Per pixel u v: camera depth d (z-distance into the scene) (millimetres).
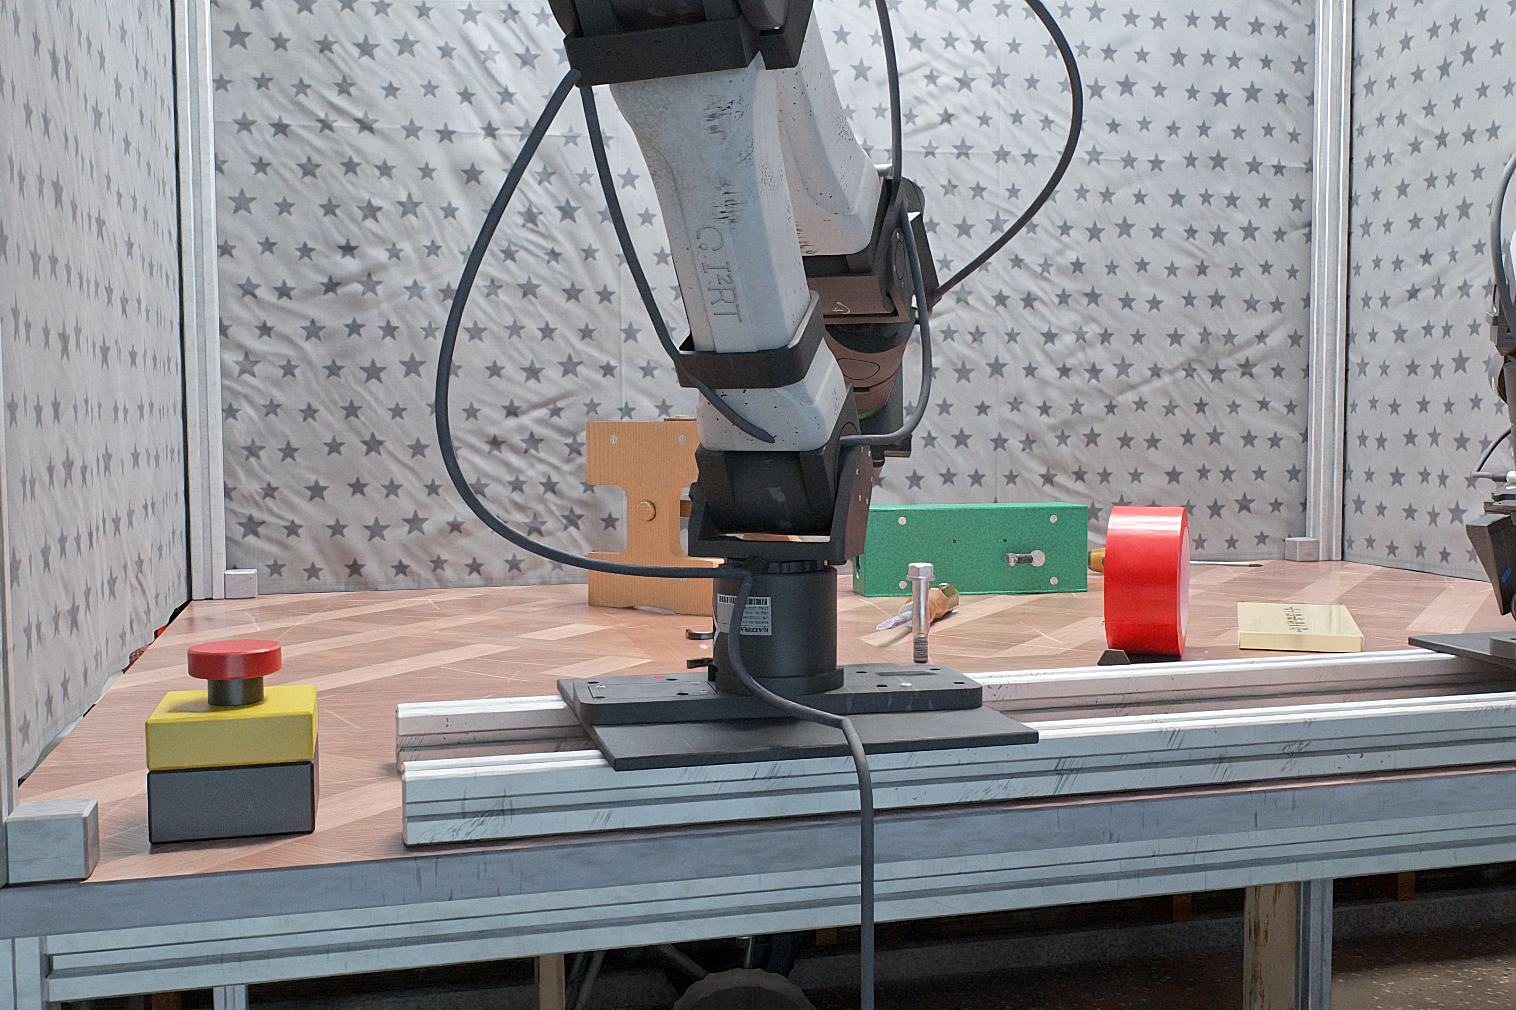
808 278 796
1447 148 1616
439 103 1528
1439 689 912
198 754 633
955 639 1189
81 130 967
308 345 1512
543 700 791
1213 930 2973
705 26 585
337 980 2608
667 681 753
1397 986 2782
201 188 1443
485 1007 2633
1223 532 1793
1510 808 753
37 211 827
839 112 755
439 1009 2613
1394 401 1702
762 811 663
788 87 696
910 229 814
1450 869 3171
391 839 638
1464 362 1594
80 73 970
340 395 1521
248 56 1483
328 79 1499
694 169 633
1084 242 1722
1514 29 1515
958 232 1683
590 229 1573
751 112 617
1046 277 1709
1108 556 1070
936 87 1667
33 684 781
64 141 891
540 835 639
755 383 692
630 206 1582
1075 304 1723
